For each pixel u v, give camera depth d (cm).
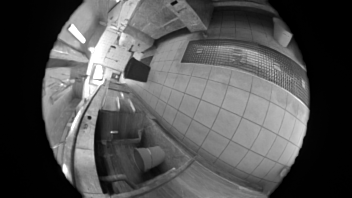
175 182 23.3
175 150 56.4
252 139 33.3
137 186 24.0
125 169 45.8
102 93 83.3
